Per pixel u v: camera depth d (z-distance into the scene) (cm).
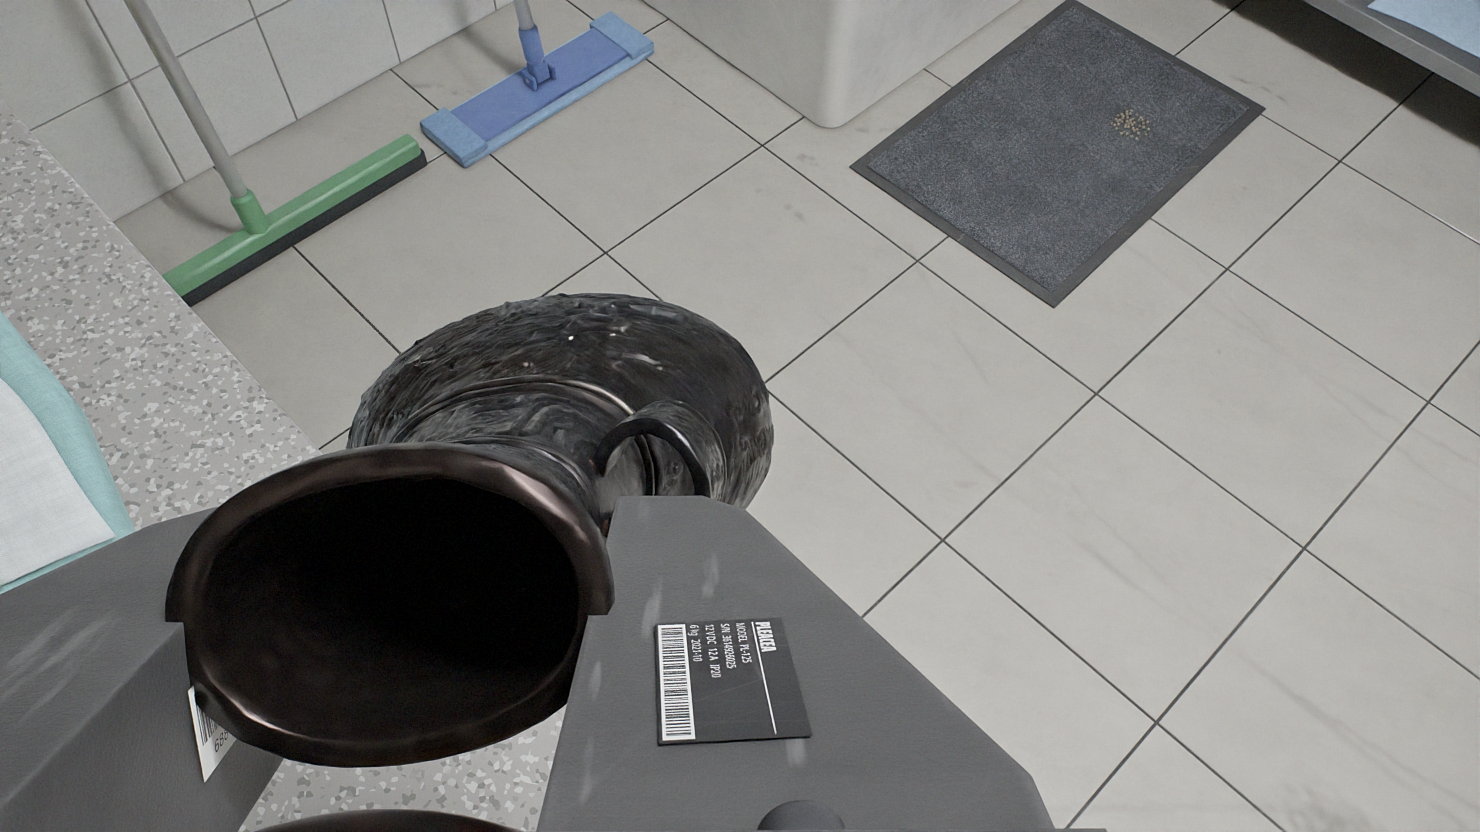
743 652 9.7
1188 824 128.7
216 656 10.8
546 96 185.4
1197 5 205.0
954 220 175.4
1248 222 177.4
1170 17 203.1
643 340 18.6
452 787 39.7
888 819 7.6
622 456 15.9
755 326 164.4
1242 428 157.1
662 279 168.6
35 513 36.2
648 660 9.7
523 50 181.5
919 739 8.5
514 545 22.4
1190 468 153.5
